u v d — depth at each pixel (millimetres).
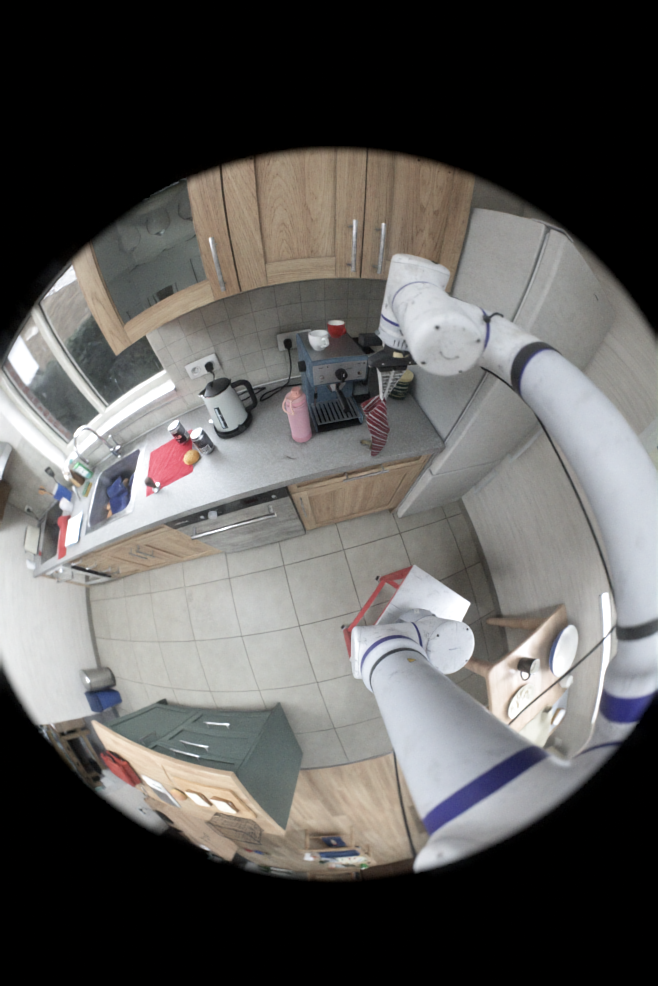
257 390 915
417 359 209
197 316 474
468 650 434
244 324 599
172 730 570
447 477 1064
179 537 960
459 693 182
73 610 918
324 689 1186
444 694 185
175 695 1049
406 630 502
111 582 1360
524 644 622
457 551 1541
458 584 1449
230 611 1374
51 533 610
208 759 406
